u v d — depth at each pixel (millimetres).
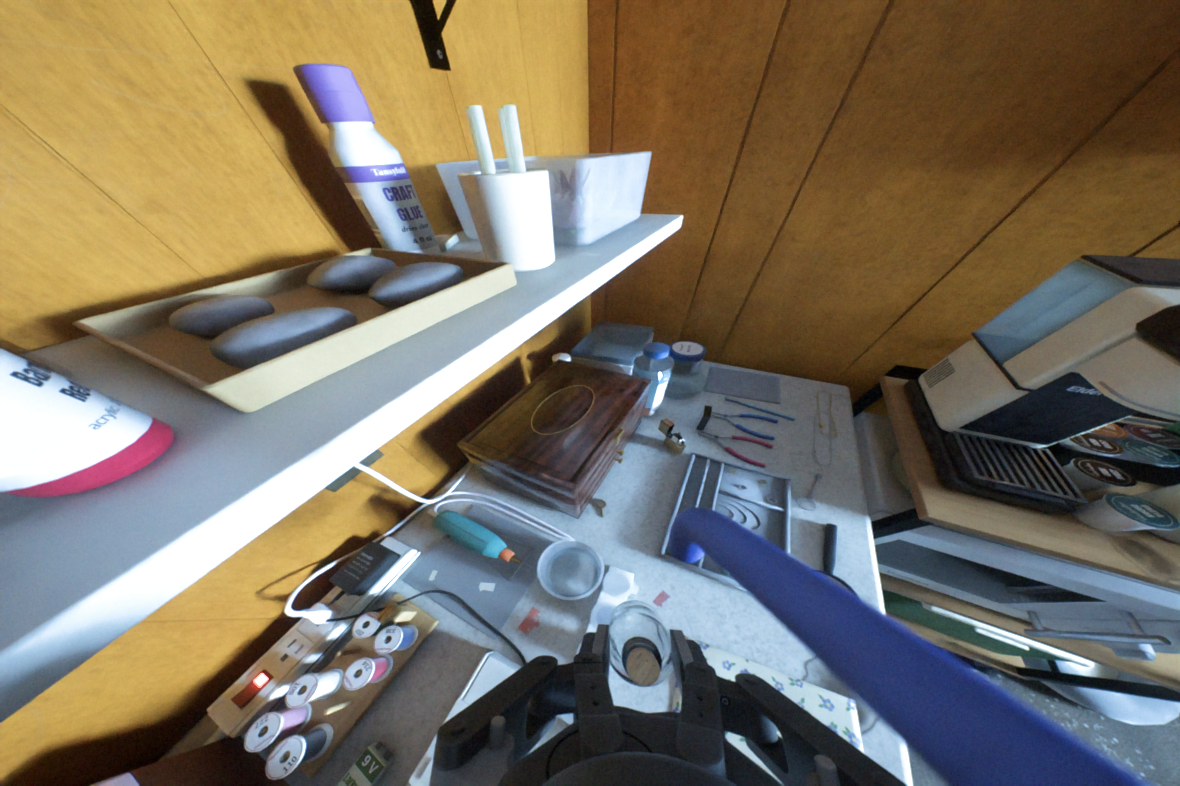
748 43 371
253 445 101
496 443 390
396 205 222
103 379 136
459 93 300
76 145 152
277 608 347
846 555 400
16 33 132
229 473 92
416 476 464
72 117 148
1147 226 364
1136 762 657
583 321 785
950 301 493
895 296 516
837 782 85
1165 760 658
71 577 70
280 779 270
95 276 170
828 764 87
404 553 397
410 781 248
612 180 543
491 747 98
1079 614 462
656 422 603
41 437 76
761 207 491
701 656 150
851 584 374
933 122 364
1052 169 359
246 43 183
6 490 79
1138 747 673
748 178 470
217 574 281
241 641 326
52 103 143
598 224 359
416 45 255
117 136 160
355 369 135
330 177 240
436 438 469
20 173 143
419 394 125
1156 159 328
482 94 321
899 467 526
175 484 90
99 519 82
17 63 134
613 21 398
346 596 360
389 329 145
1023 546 360
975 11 303
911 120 369
